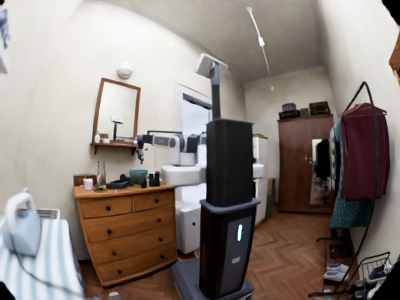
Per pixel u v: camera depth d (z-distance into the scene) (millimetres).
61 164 929
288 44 1944
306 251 1018
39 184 739
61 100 933
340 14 471
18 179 469
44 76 764
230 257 557
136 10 1395
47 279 86
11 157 388
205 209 635
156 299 654
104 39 1191
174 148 790
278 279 758
